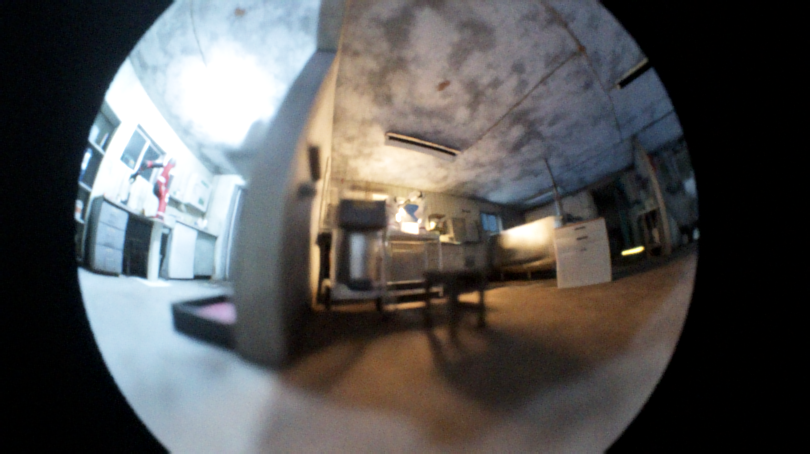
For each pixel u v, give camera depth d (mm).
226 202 2648
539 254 2458
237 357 403
